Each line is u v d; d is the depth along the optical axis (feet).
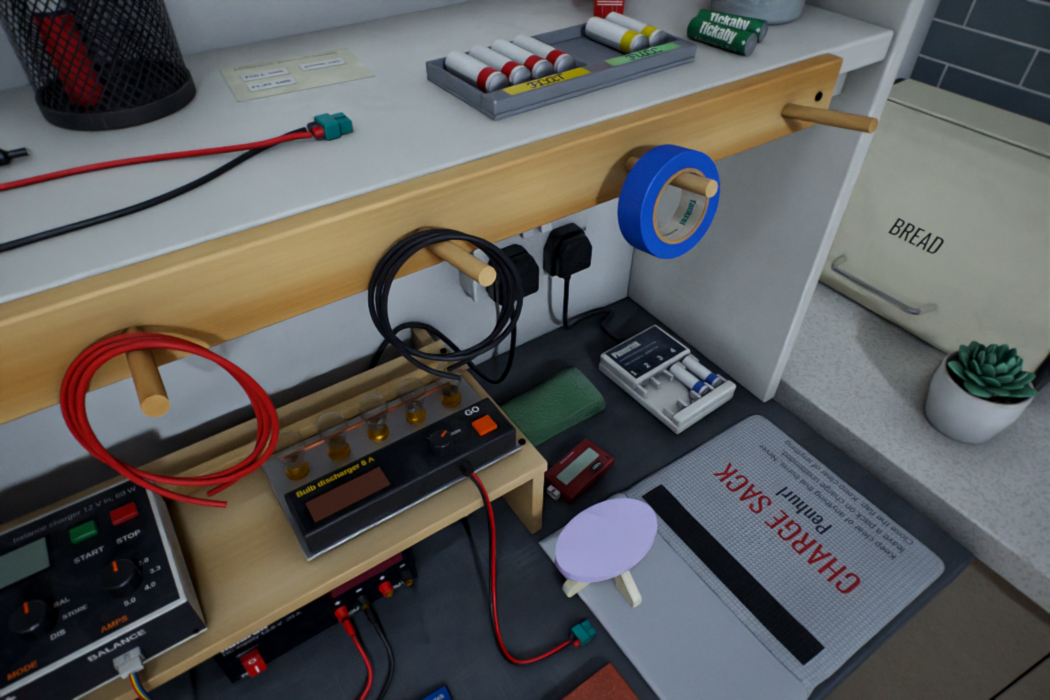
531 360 2.656
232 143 1.151
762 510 2.130
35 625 1.306
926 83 3.203
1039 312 2.306
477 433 1.786
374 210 1.006
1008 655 2.210
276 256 0.958
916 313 2.500
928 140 2.686
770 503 2.150
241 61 1.437
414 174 1.074
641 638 1.831
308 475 1.782
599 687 1.719
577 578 1.775
